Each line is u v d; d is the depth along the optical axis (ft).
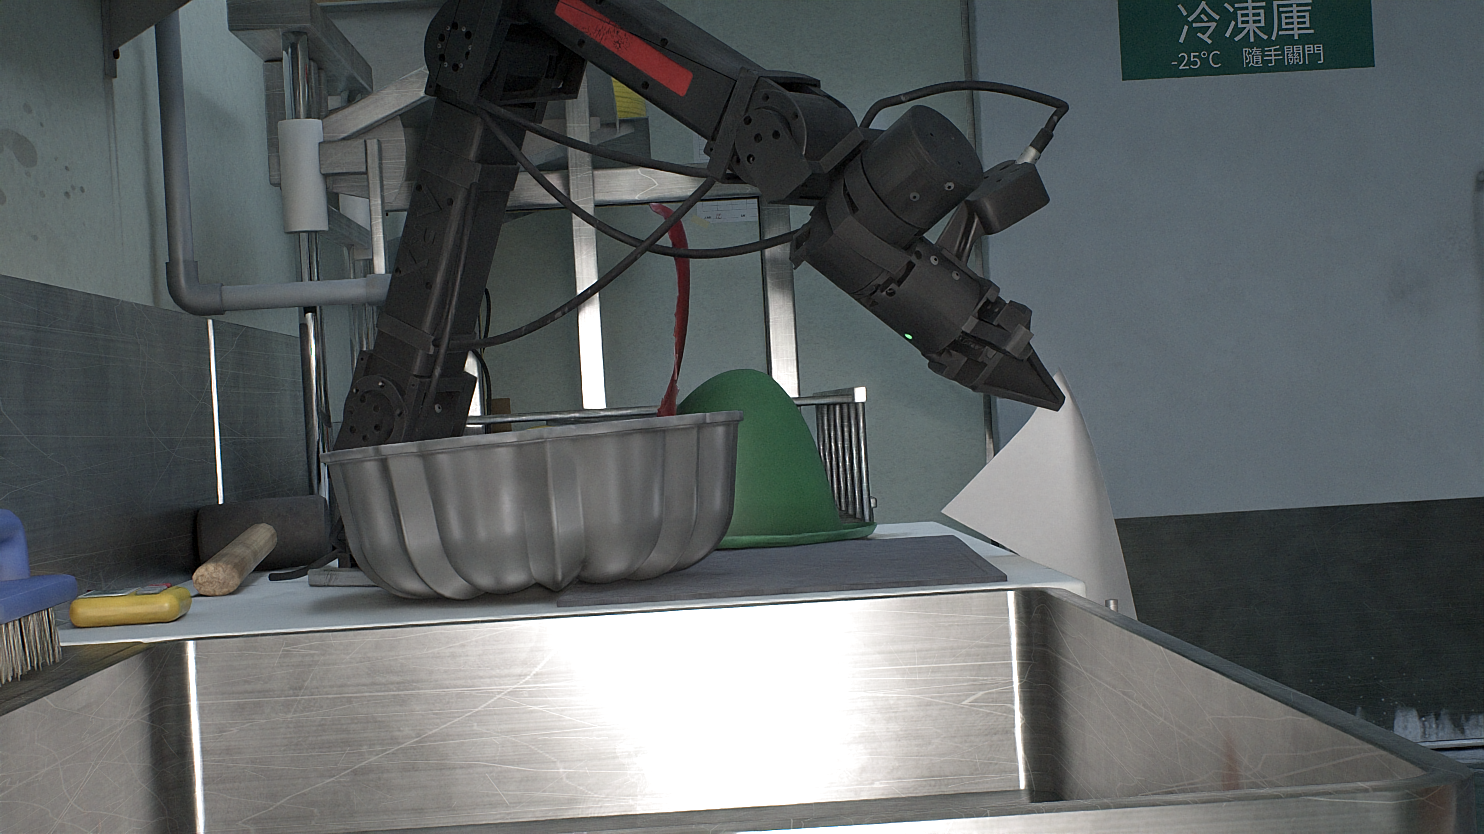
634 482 4.661
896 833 2.038
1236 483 19.453
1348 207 19.467
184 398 6.304
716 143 4.924
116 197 6.569
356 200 8.478
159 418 5.979
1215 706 2.979
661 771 4.354
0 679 3.767
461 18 5.272
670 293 19.727
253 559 5.798
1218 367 19.440
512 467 4.612
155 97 7.168
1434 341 19.499
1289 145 19.446
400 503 4.675
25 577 3.999
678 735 4.355
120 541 5.479
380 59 9.318
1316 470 19.474
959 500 5.197
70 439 5.076
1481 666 19.526
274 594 5.422
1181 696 3.179
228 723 4.327
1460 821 2.082
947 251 4.896
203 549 6.323
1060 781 4.254
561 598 4.626
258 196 8.931
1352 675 19.490
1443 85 19.485
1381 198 19.475
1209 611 19.447
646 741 4.353
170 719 4.296
